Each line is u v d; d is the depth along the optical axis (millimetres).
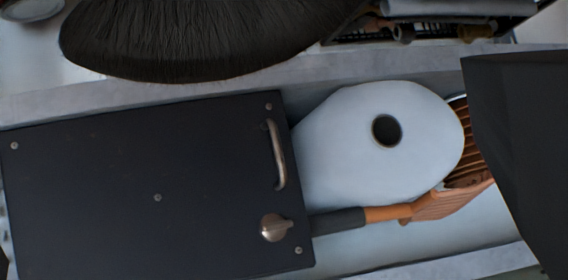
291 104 948
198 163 824
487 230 1310
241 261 824
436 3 1028
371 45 1297
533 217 61
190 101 829
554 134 51
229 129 833
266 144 839
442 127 898
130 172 811
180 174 820
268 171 837
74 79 1198
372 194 882
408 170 884
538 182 58
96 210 801
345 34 1209
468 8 1043
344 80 864
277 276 1232
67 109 794
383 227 1272
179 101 835
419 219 1010
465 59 69
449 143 898
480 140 73
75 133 803
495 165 70
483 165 988
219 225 823
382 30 1241
